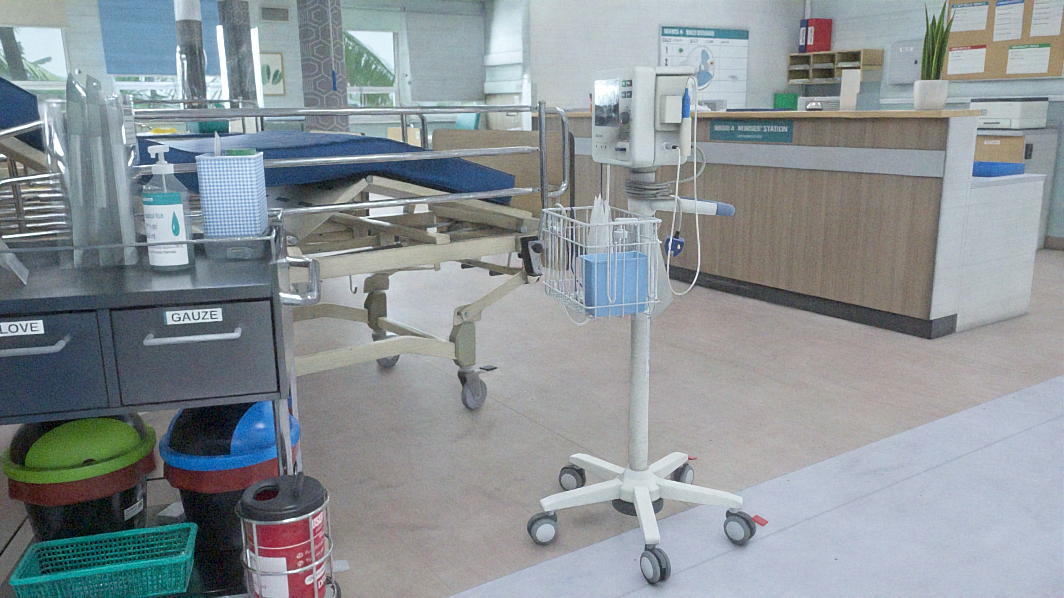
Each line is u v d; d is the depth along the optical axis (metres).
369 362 3.811
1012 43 6.457
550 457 2.750
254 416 1.557
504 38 12.460
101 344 1.299
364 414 3.163
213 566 1.524
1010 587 1.986
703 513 2.360
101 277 1.403
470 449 2.824
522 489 2.523
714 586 2.003
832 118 4.309
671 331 4.259
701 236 5.214
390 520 2.346
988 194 4.095
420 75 12.410
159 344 1.278
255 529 1.253
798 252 4.603
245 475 1.529
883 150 4.078
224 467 1.505
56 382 1.289
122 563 1.510
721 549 2.169
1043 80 6.321
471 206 2.917
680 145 1.928
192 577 1.489
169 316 1.308
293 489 1.280
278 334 1.353
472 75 12.876
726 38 7.462
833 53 7.657
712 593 1.975
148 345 1.276
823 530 2.258
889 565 2.085
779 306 4.751
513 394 3.358
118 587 1.407
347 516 2.373
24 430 1.510
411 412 3.176
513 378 3.557
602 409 3.178
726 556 2.135
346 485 2.568
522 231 3.079
